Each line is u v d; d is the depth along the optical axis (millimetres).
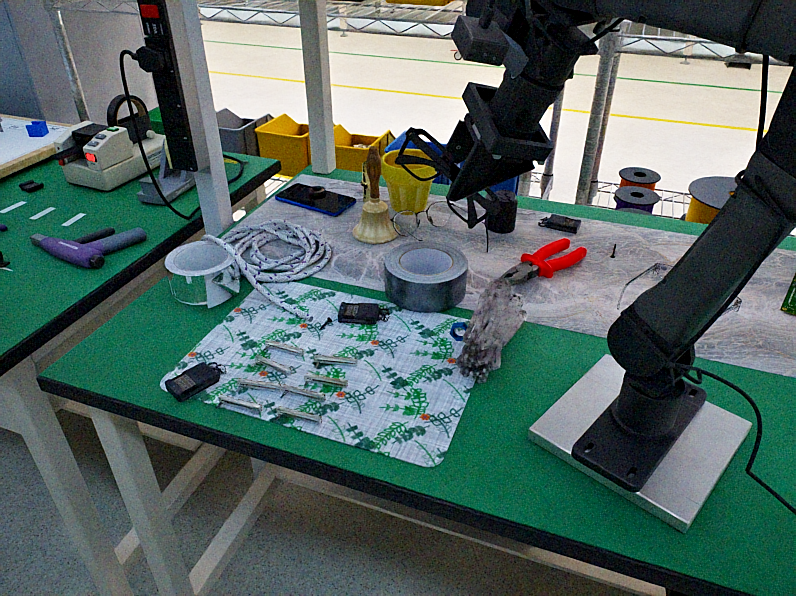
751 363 798
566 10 563
